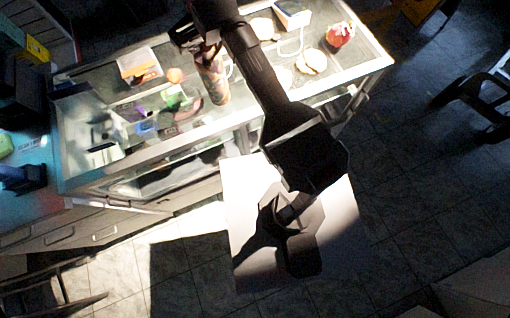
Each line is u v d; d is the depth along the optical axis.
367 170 1.575
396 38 1.972
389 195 1.509
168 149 0.675
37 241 0.862
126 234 1.497
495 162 1.553
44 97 0.791
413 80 1.814
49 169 0.693
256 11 0.879
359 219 0.678
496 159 1.560
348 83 0.752
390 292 1.315
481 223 1.422
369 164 1.589
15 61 0.718
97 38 2.135
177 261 1.426
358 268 0.632
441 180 1.527
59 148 0.693
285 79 0.707
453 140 1.622
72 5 2.319
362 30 0.803
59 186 0.650
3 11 1.593
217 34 0.307
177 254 1.440
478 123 1.659
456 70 1.829
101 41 2.119
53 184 0.676
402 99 1.757
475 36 1.943
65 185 0.650
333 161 0.286
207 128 0.693
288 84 0.707
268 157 0.297
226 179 0.739
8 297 1.388
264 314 1.306
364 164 1.591
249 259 0.653
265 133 0.297
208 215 1.517
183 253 1.441
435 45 1.927
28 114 0.720
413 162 1.579
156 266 1.421
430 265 1.354
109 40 2.119
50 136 0.734
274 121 0.298
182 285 1.377
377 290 1.322
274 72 0.308
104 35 2.145
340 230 0.669
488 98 1.728
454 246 1.384
